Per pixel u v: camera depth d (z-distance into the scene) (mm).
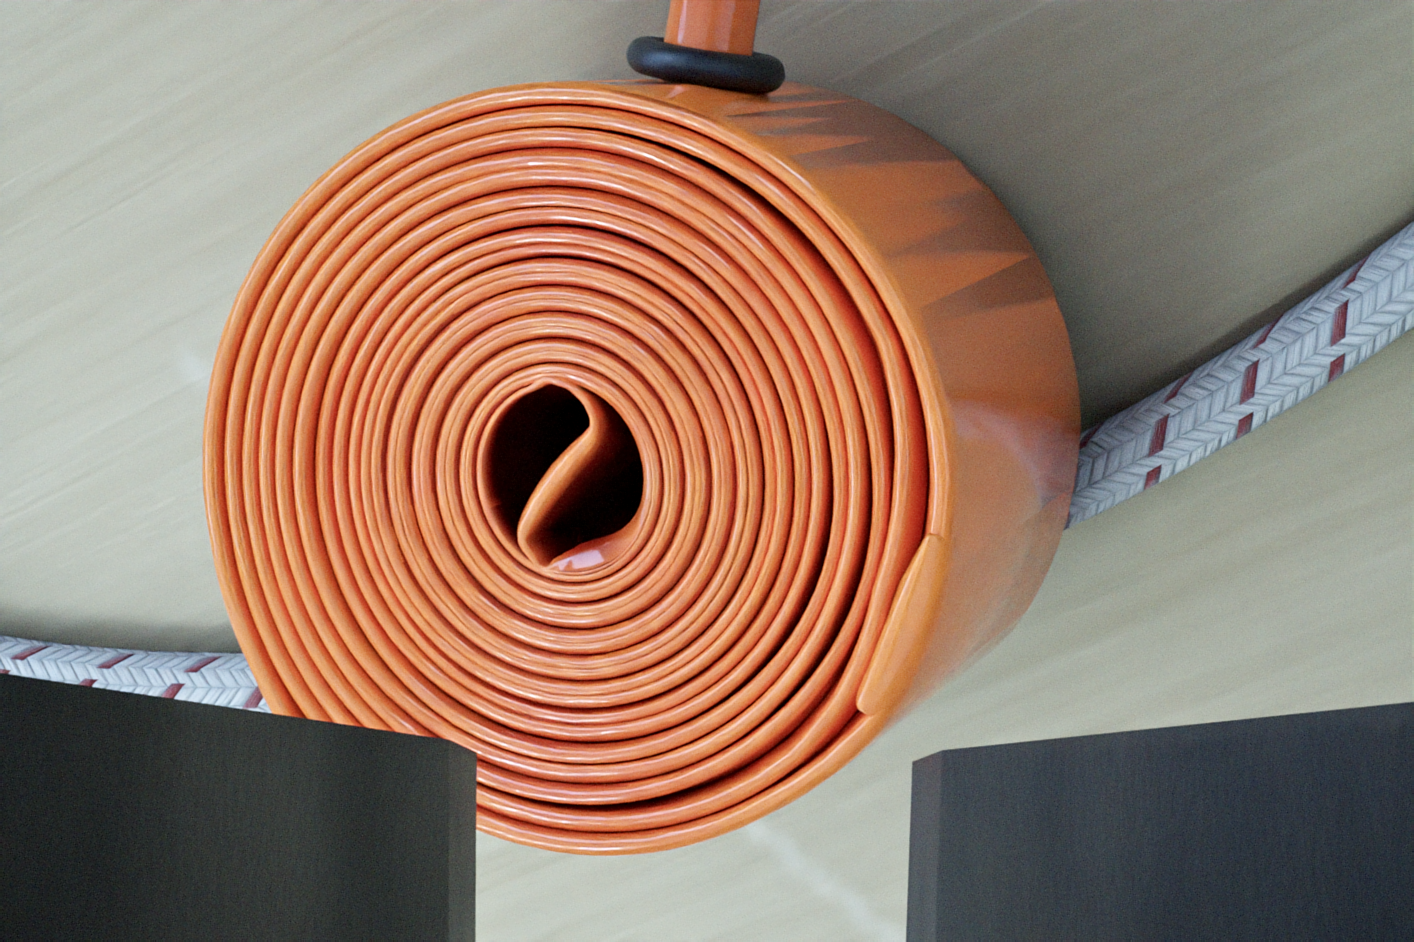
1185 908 94
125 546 338
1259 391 289
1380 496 296
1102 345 298
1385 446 294
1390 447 294
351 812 108
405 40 307
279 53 312
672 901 335
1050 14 288
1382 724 79
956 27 291
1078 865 104
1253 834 88
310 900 104
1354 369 292
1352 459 295
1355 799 81
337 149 314
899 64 294
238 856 97
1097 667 311
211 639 339
